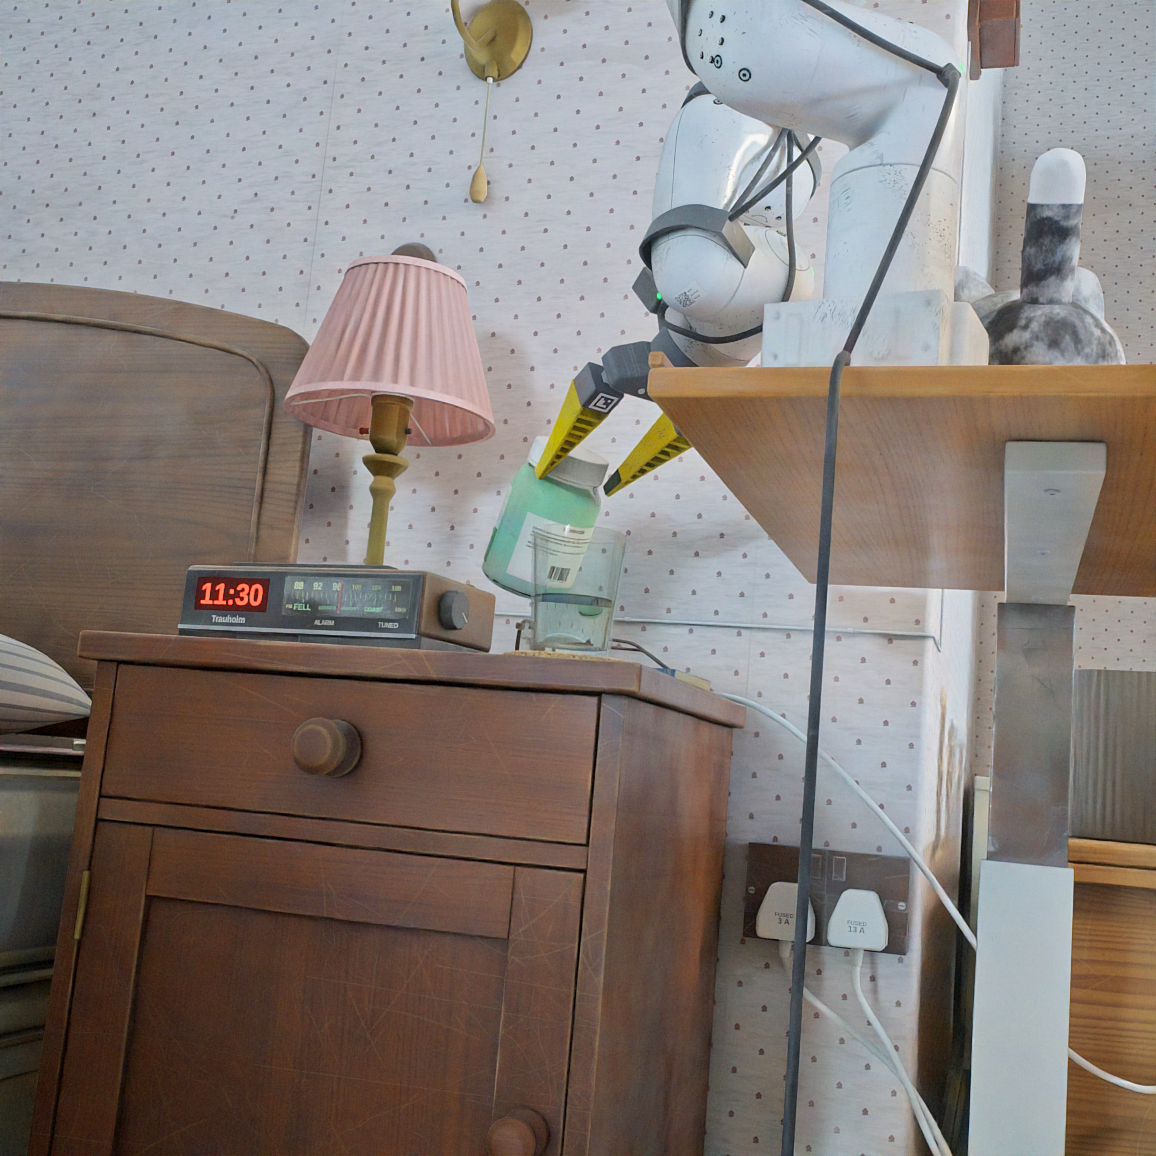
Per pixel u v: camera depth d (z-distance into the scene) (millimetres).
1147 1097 1210
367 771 973
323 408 1386
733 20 811
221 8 1640
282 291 1545
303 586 1079
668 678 990
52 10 1715
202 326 1461
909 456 765
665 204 1011
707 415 716
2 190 1688
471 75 1523
